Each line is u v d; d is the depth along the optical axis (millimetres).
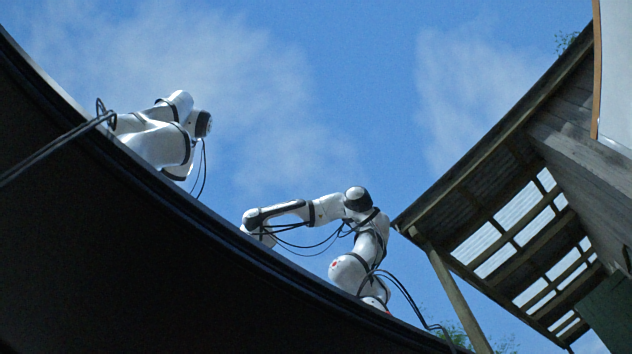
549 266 3638
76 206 453
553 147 2375
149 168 456
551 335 4259
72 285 517
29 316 549
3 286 503
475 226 3146
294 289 525
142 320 567
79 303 538
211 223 494
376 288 997
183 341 600
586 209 2737
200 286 542
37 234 462
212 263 524
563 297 4047
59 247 479
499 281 3591
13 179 202
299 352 642
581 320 4675
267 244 1250
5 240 456
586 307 2825
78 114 398
